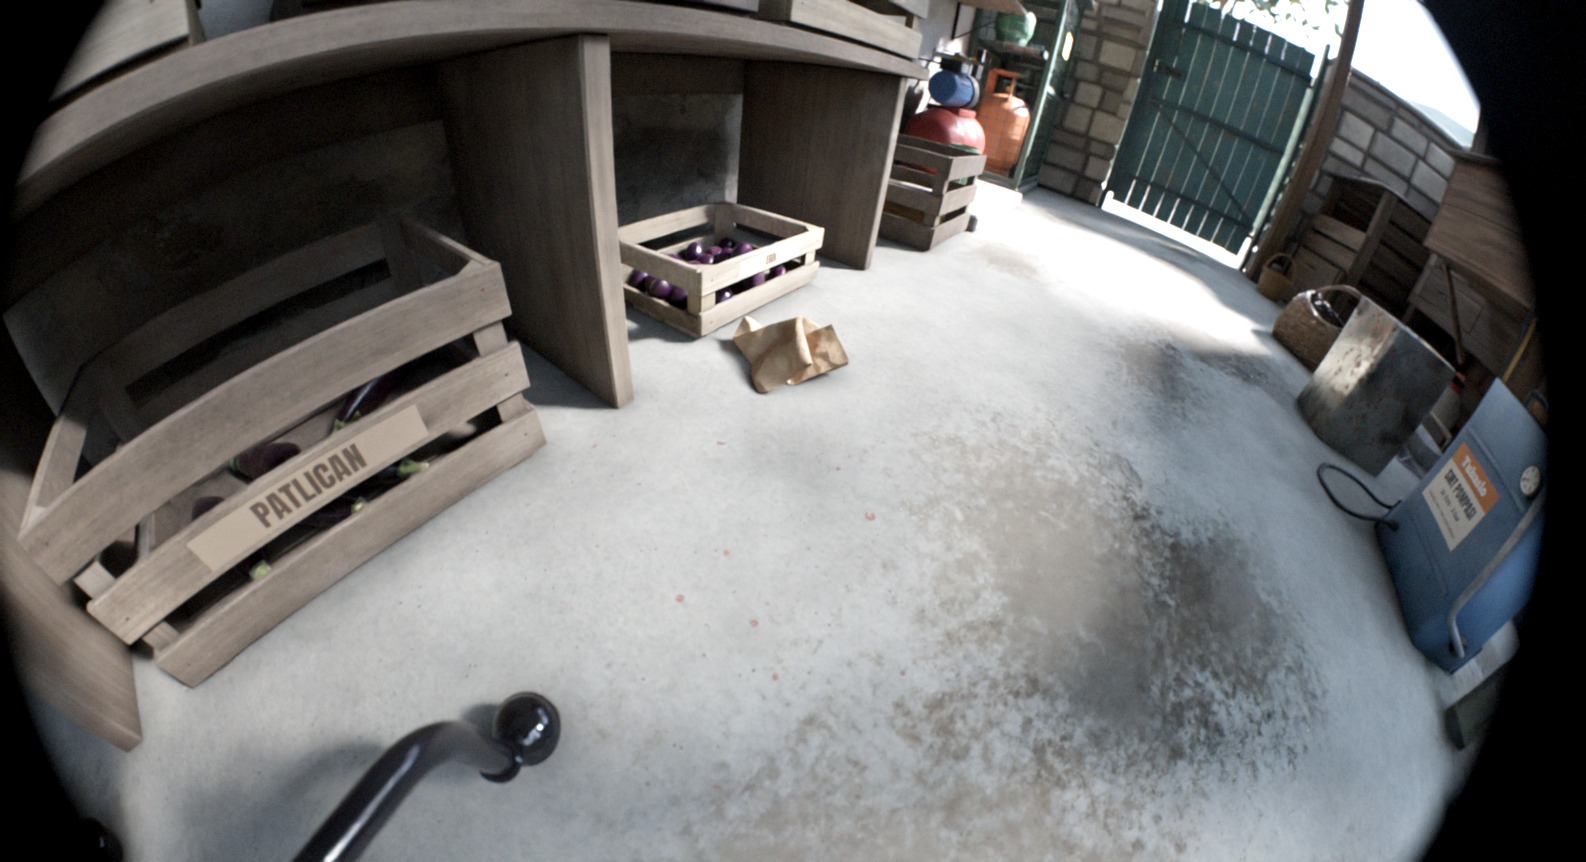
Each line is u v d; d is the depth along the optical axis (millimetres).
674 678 348
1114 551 471
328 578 338
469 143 503
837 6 528
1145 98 2034
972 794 287
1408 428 541
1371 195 1148
